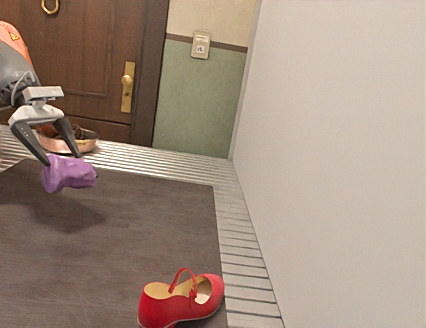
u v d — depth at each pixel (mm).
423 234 351
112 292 707
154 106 1905
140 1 1861
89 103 1989
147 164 1522
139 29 1898
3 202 985
